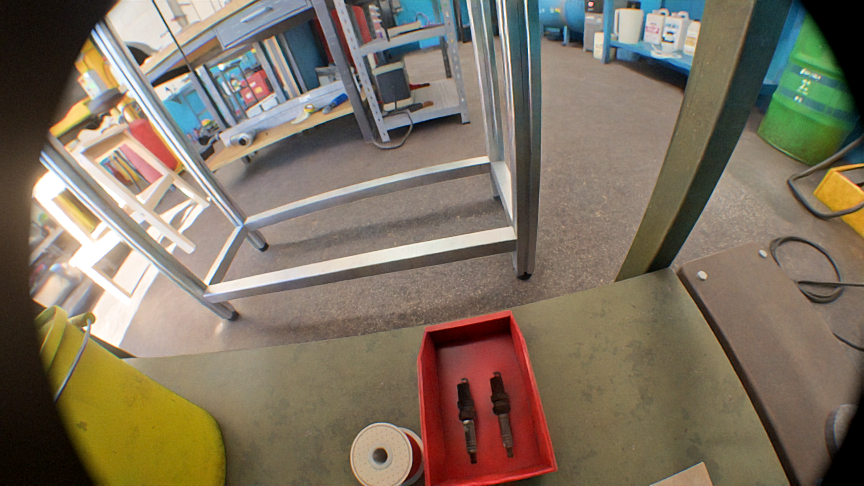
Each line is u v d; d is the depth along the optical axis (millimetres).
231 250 689
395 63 1112
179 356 365
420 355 241
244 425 274
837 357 251
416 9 3512
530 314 324
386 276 673
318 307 644
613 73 1590
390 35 979
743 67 125
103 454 104
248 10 707
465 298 591
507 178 623
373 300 630
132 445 134
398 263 519
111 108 1277
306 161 1329
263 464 239
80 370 116
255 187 1285
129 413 146
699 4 1136
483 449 231
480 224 736
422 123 1324
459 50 3082
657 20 1372
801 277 414
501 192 599
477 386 275
